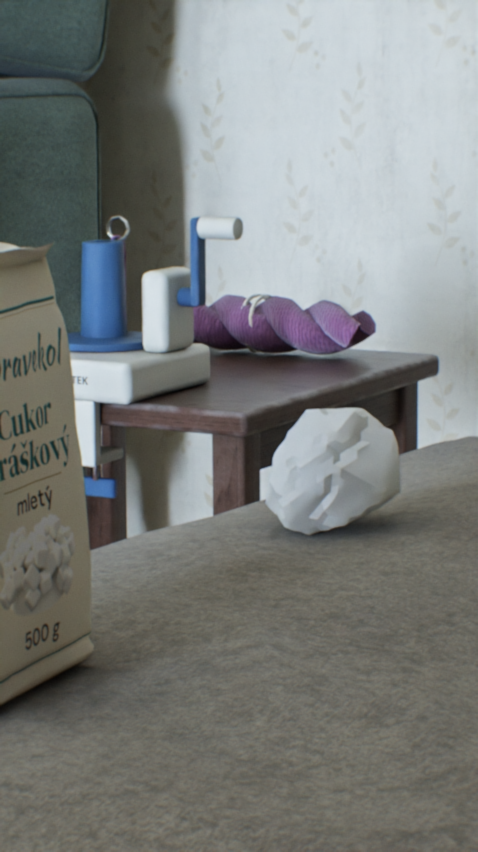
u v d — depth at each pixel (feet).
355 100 7.918
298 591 3.173
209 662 2.834
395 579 3.262
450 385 7.883
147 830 2.220
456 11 7.672
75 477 2.794
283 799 2.330
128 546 3.580
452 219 7.790
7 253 2.680
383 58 7.839
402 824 2.246
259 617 3.038
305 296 8.132
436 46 7.729
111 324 5.597
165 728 2.602
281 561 3.356
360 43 7.877
